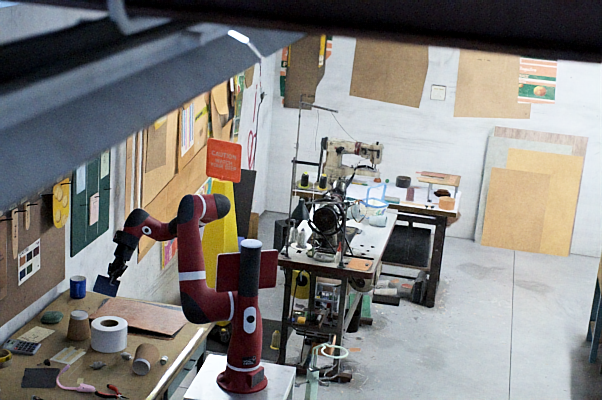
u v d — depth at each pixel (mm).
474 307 7444
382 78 8714
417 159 8858
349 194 7330
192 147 6695
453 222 8961
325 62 8782
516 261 8478
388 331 6916
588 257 8718
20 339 4405
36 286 4656
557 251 8694
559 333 7108
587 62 1257
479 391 6171
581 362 6680
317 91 8881
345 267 5896
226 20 1341
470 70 8540
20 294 4504
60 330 4526
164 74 1372
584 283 8102
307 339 6425
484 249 8708
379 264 6335
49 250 4745
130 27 1339
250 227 7581
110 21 1298
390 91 8731
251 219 7585
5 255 4192
